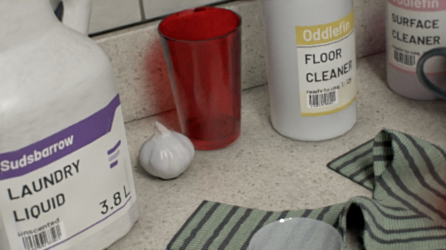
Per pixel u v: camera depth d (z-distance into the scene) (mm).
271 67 919
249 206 851
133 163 933
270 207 847
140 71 980
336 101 915
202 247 800
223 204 851
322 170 890
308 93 905
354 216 823
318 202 846
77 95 739
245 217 831
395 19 954
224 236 810
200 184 890
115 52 960
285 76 906
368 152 901
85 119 750
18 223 748
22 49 727
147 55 975
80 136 752
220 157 927
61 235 772
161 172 882
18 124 711
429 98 979
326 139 933
